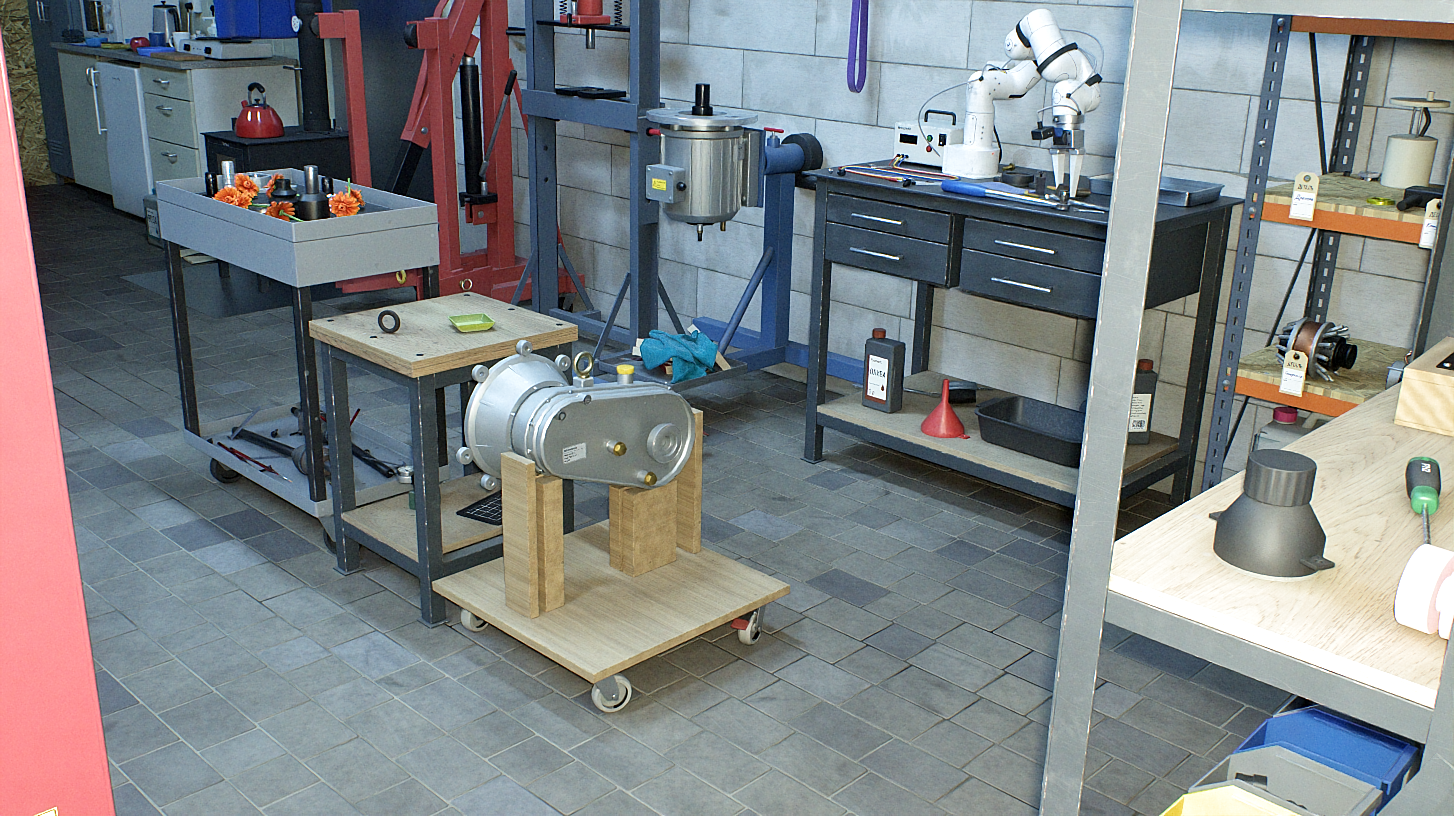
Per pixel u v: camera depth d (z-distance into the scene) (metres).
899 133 3.883
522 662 2.818
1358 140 3.248
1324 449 1.489
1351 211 2.797
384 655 2.833
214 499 3.603
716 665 2.828
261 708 2.624
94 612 2.981
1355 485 1.387
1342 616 1.104
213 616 2.978
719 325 4.784
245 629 2.926
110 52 6.811
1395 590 1.153
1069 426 3.687
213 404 4.343
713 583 2.906
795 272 4.642
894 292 4.353
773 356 4.530
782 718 2.638
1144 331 3.758
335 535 3.189
